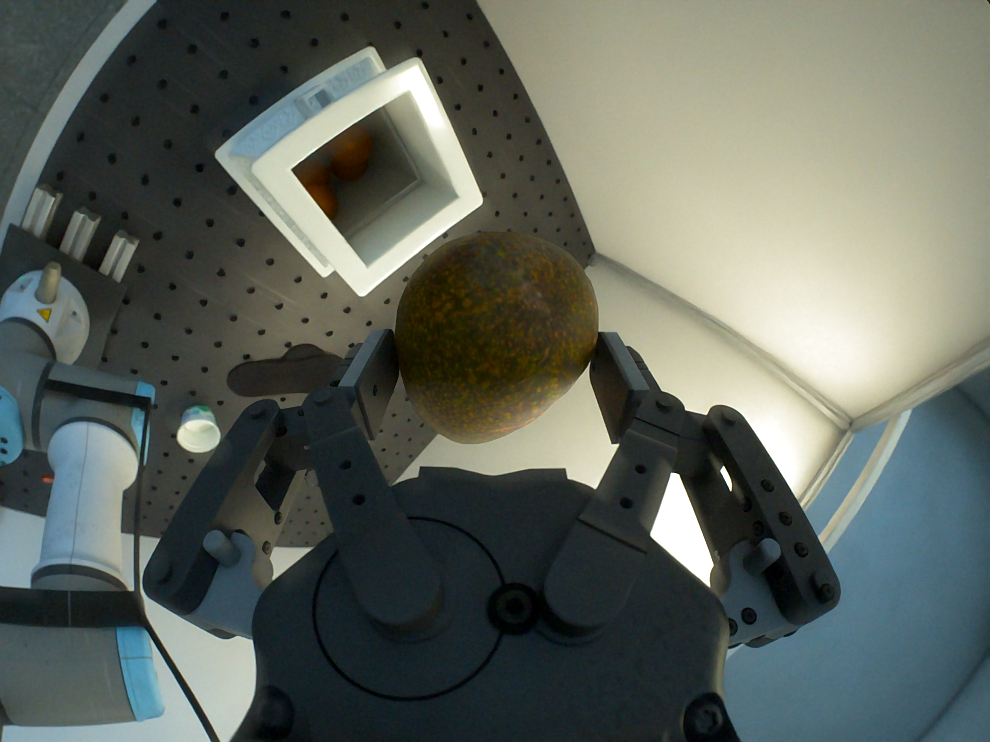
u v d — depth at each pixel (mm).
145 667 89
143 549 452
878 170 158
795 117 196
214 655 409
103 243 241
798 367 503
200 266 350
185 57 189
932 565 509
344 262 217
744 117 245
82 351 255
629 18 231
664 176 431
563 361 100
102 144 182
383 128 298
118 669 75
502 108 470
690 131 321
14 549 192
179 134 241
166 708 251
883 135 131
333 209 334
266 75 262
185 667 342
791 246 332
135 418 217
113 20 104
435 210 239
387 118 260
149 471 431
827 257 290
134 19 121
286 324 485
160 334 354
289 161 155
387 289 567
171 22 151
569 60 347
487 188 558
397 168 358
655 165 425
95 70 127
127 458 193
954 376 177
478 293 90
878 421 349
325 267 317
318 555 51
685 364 670
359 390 92
